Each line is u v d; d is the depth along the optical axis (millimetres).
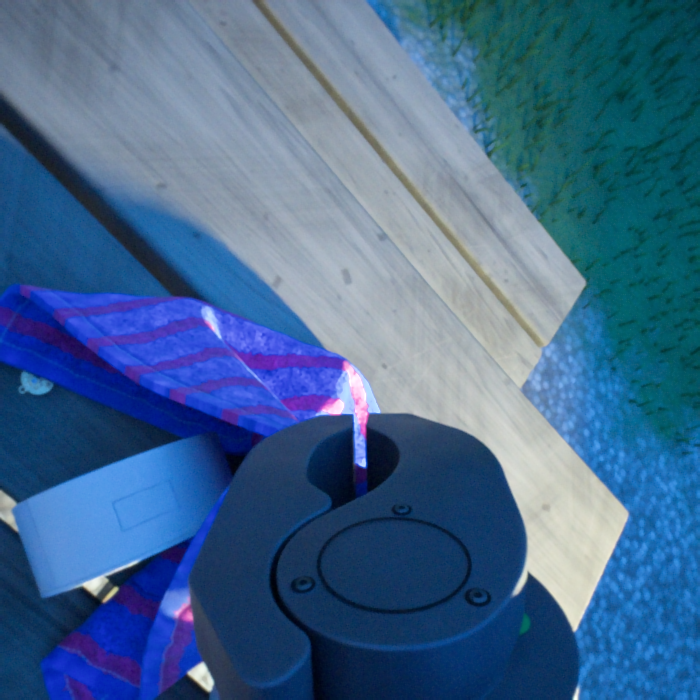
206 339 324
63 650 315
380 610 97
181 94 404
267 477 140
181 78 405
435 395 455
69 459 343
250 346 383
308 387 379
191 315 340
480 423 469
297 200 429
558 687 100
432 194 864
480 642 95
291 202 427
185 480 273
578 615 481
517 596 104
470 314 862
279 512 126
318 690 98
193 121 404
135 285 372
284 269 416
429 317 463
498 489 132
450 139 893
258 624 96
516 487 474
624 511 519
